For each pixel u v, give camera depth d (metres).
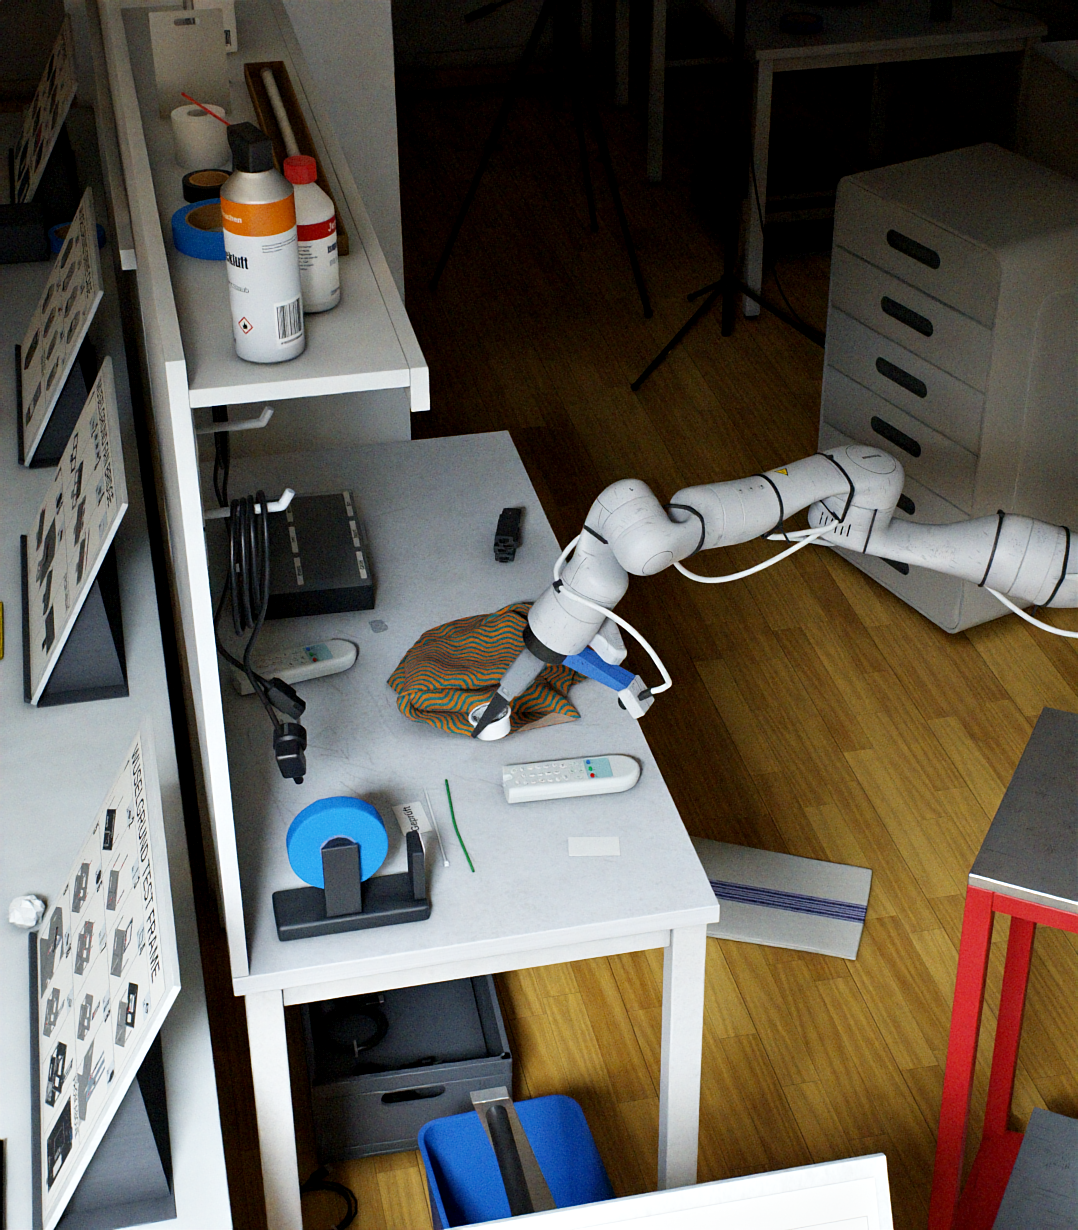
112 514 2.738
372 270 2.180
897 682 4.398
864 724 4.272
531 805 2.569
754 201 5.737
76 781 2.700
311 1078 3.207
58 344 3.439
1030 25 5.665
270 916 2.399
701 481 5.134
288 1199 2.508
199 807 3.715
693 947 2.445
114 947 2.146
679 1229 1.737
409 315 5.960
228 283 1.975
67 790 2.684
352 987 2.377
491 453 3.338
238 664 2.287
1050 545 2.399
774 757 4.178
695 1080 2.555
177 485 2.068
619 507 2.255
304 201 2.034
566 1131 2.980
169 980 1.960
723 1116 3.369
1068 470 4.428
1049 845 2.538
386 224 3.238
